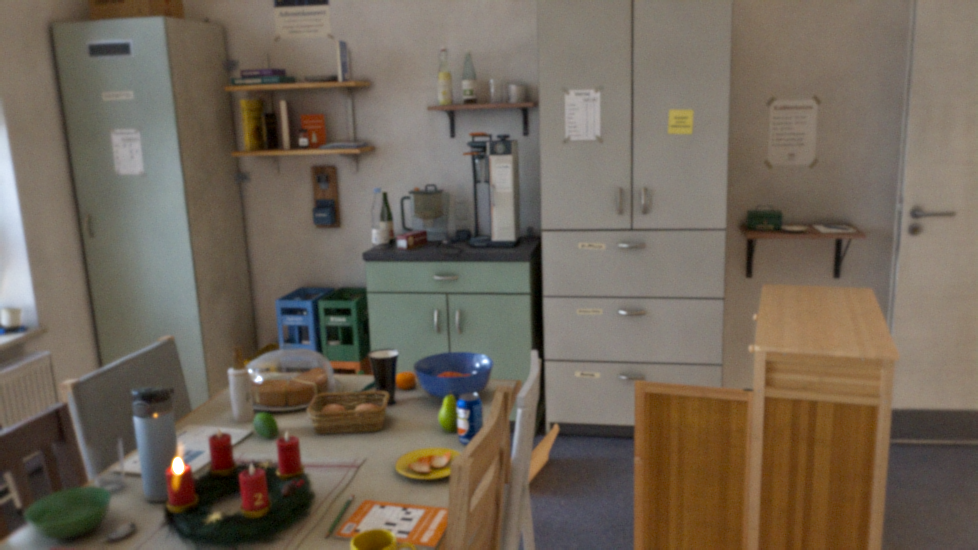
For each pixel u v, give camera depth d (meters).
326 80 3.932
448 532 1.457
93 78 3.770
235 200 4.279
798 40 3.653
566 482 3.391
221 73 4.130
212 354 4.068
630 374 3.681
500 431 1.686
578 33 3.395
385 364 2.246
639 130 3.434
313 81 3.943
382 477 1.850
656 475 2.510
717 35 3.292
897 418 3.610
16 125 3.579
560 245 3.611
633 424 3.732
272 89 4.057
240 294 4.340
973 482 3.263
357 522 1.640
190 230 3.871
